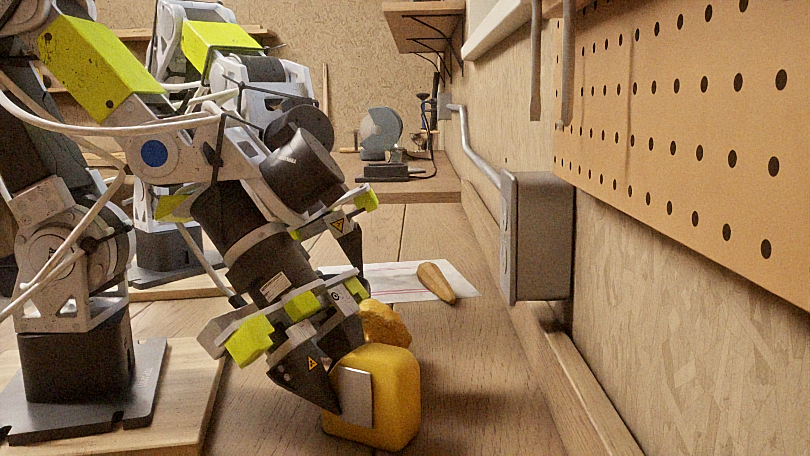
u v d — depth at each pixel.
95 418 0.481
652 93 0.283
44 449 0.454
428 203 1.625
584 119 0.400
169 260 0.909
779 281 0.184
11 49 0.509
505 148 0.946
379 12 4.029
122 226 0.532
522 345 0.662
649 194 0.289
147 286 0.857
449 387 0.577
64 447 0.456
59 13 0.463
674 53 0.257
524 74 0.765
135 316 0.791
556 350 0.505
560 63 0.465
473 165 1.512
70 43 0.464
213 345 0.489
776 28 0.183
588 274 0.486
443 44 2.660
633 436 0.386
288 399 0.560
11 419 0.480
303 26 4.058
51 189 0.482
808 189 0.169
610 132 0.346
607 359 0.439
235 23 0.770
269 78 0.662
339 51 4.083
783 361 0.223
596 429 0.384
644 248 0.363
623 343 0.403
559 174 0.475
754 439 0.243
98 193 0.543
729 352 0.263
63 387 0.511
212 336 0.489
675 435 0.321
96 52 0.465
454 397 0.557
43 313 0.499
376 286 0.897
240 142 0.510
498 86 1.016
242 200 0.503
